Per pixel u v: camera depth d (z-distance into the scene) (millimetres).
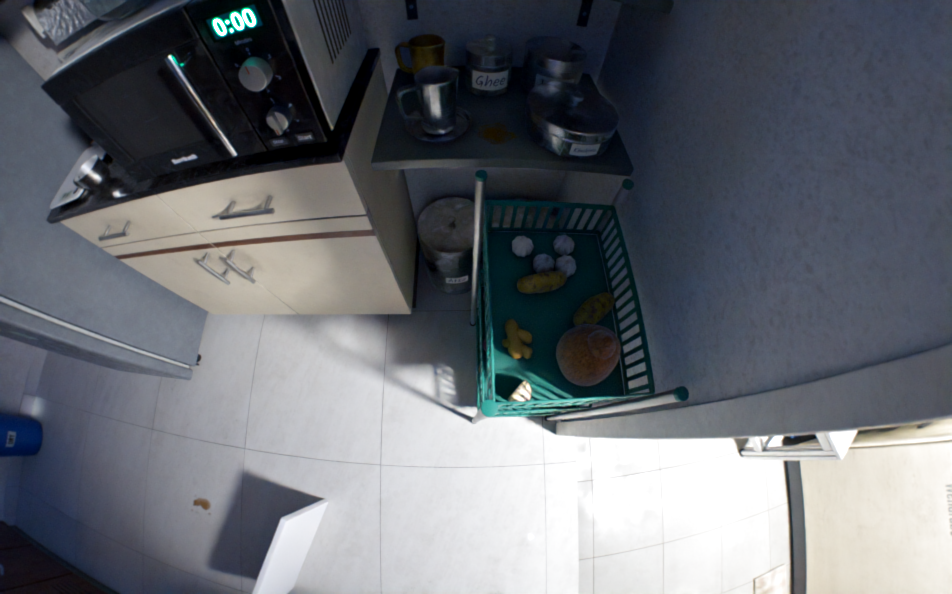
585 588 860
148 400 1076
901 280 124
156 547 829
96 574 719
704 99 327
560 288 599
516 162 515
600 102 496
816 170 190
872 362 147
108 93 259
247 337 1208
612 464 1034
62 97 226
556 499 993
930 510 344
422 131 536
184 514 904
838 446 586
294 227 635
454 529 955
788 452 770
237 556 865
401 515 971
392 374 1164
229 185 489
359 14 470
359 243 711
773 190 247
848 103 143
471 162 516
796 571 754
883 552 444
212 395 1106
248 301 1021
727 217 325
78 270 576
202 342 1194
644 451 1047
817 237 200
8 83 273
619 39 515
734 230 315
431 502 991
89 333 621
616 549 911
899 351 125
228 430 1055
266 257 745
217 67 280
